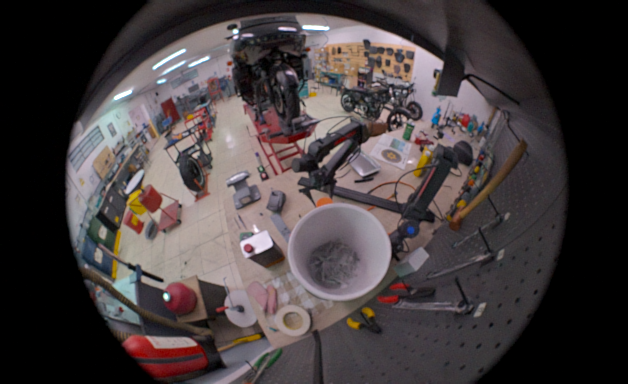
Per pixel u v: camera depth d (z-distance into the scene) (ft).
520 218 0.189
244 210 2.477
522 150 0.247
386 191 2.631
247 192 2.447
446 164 1.144
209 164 7.593
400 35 0.640
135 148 8.024
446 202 2.347
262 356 0.634
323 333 1.034
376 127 8.687
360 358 0.348
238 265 1.822
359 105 10.381
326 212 1.504
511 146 0.524
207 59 16.356
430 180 1.322
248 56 3.026
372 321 0.647
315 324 1.313
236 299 2.678
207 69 18.352
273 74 3.592
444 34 0.365
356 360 0.345
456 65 0.785
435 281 0.607
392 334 0.417
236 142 9.822
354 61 15.110
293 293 1.593
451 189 2.544
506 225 0.280
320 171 1.586
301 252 1.479
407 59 9.417
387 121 9.145
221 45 11.229
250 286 1.622
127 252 3.441
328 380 0.248
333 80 18.903
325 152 1.872
